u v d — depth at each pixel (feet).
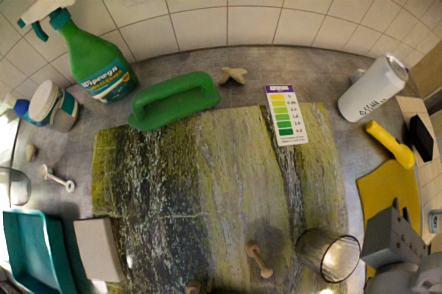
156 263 0.804
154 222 0.866
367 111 0.814
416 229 0.751
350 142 0.972
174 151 0.966
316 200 0.881
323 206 0.870
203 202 0.894
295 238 0.831
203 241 0.840
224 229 0.856
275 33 1.061
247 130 0.991
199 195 0.904
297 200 0.885
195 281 0.768
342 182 0.900
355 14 0.765
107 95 0.972
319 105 1.032
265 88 1.057
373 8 0.652
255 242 0.812
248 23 0.970
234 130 0.992
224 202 0.893
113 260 0.736
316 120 1.004
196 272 0.793
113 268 0.713
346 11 0.763
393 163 0.913
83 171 0.948
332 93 1.067
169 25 0.909
